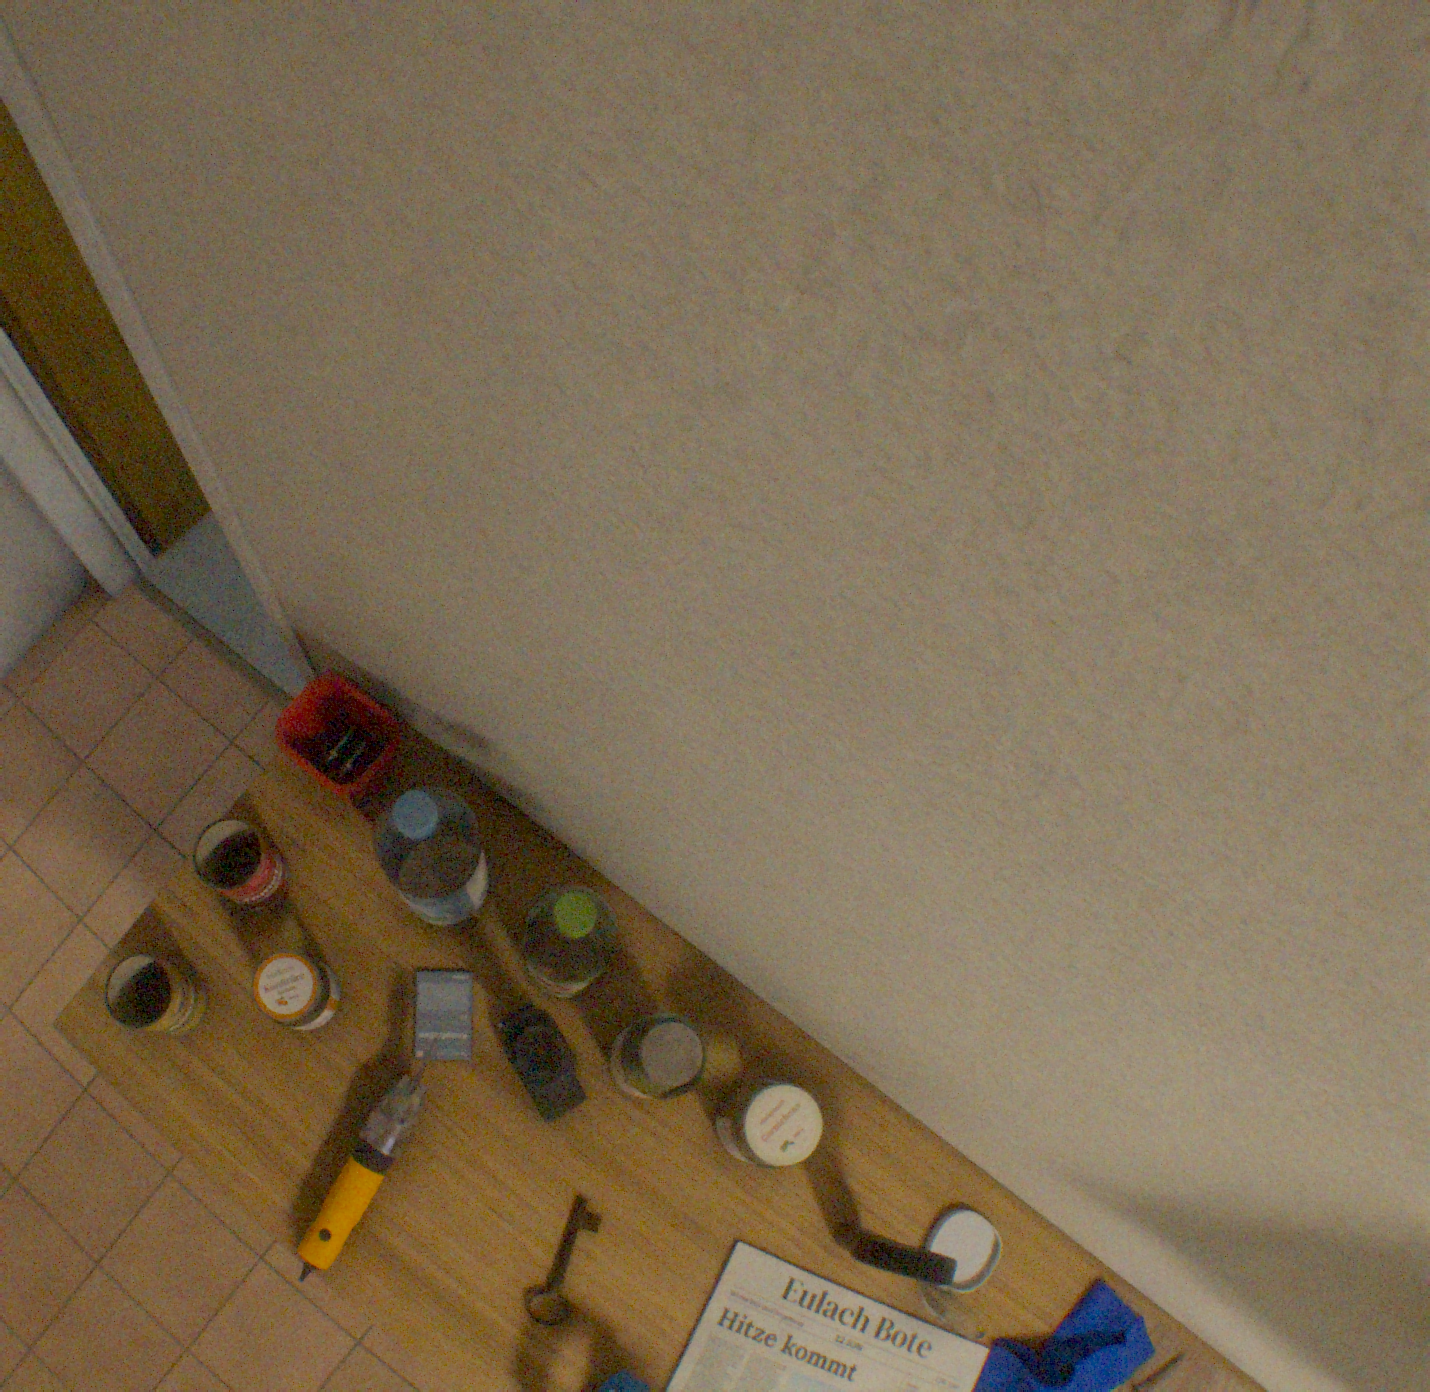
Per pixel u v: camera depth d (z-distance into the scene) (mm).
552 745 791
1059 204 182
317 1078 981
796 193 229
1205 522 222
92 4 333
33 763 2010
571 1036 998
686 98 223
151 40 332
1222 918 348
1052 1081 624
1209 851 324
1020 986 541
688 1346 908
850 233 229
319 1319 1720
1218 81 142
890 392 267
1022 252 199
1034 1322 917
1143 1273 858
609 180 266
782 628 419
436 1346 910
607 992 1011
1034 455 248
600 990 1011
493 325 371
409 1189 953
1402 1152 369
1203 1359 898
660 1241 943
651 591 472
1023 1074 653
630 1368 907
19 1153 1786
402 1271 930
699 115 225
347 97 300
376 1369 1697
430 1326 916
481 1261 935
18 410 1524
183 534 2167
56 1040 1851
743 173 234
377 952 1018
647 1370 906
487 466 476
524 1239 941
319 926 1024
